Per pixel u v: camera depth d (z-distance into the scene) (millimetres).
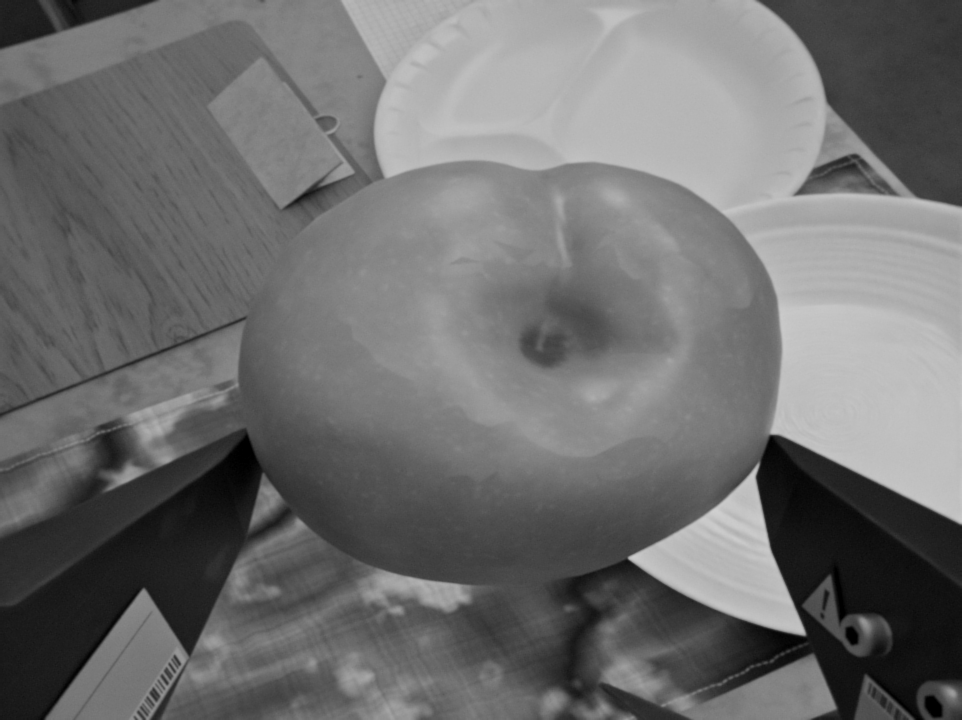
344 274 93
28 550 87
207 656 371
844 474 106
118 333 427
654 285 96
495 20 451
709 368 99
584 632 361
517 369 95
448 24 447
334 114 464
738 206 390
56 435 414
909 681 89
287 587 378
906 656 89
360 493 98
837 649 103
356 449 93
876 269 392
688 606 361
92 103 477
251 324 105
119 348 424
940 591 82
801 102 417
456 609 369
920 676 87
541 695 354
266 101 450
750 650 353
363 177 446
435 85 448
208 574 114
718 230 100
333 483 99
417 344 89
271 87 449
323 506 104
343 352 91
